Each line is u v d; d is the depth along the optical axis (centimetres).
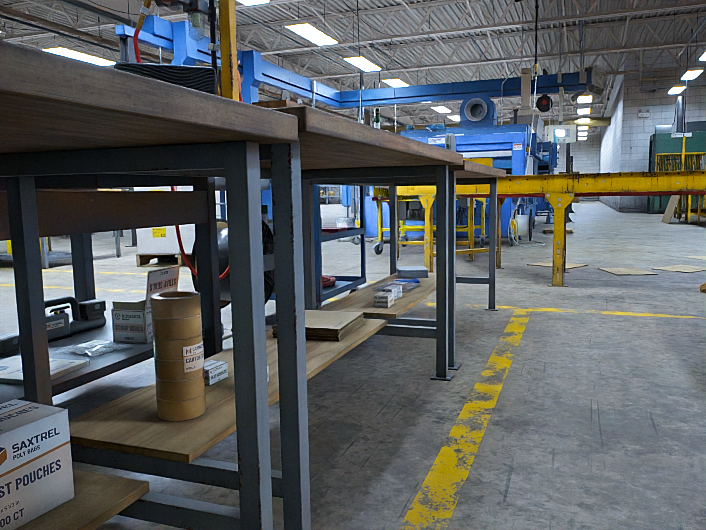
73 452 132.1
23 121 64.4
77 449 131.6
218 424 136.9
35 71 49.7
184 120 68.6
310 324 219.0
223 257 280.1
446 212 230.0
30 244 130.5
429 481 153.8
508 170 1041.4
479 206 820.1
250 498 98.5
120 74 58.9
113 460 128.4
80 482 110.1
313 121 101.6
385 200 694.1
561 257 458.1
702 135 1665.2
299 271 109.5
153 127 72.1
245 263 93.5
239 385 96.6
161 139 87.3
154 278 212.9
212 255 229.8
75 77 53.7
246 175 91.6
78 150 102.8
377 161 196.4
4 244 678.0
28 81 49.1
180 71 75.7
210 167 94.2
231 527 101.1
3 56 47.0
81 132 76.2
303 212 266.8
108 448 128.4
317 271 324.4
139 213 191.8
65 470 102.7
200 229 229.3
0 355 199.9
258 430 96.7
